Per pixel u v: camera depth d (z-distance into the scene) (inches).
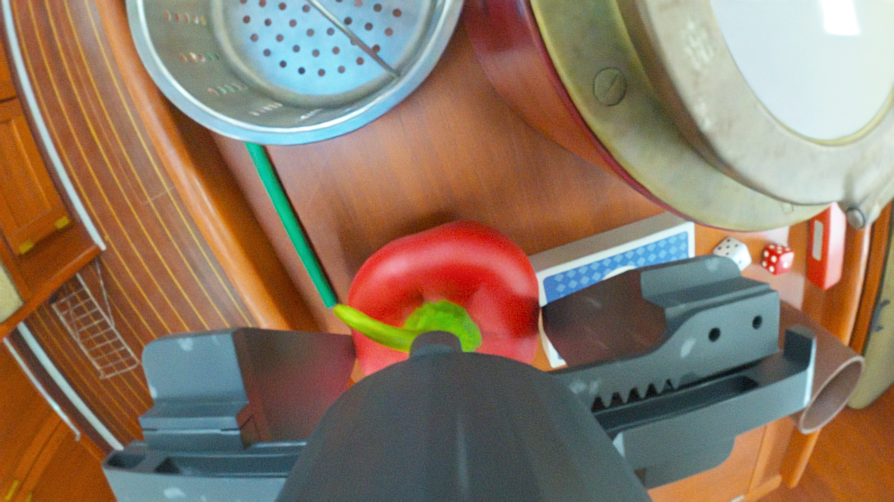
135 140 33.06
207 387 3.53
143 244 37.12
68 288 37.99
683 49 2.91
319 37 6.49
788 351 3.17
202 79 5.17
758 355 3.08
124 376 43.45
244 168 7.28
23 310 24.55
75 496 36.25
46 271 28.65
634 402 3.20
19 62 27.45
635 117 3.83
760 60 3.10
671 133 3.92
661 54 2.93
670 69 2.98
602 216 8.39
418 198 7.86
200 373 3.52
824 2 2.87
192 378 3.52
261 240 7.65
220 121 4.76
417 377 2.28
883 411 36.45
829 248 8.55
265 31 6.34
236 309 41.05
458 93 7.16
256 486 2.80
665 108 3.79
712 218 4.37
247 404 3.52
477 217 8.13
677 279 3.55
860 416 38.55
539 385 2.31
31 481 30.22
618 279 3.98
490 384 2.15
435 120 7.31
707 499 14.34
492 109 7.33
